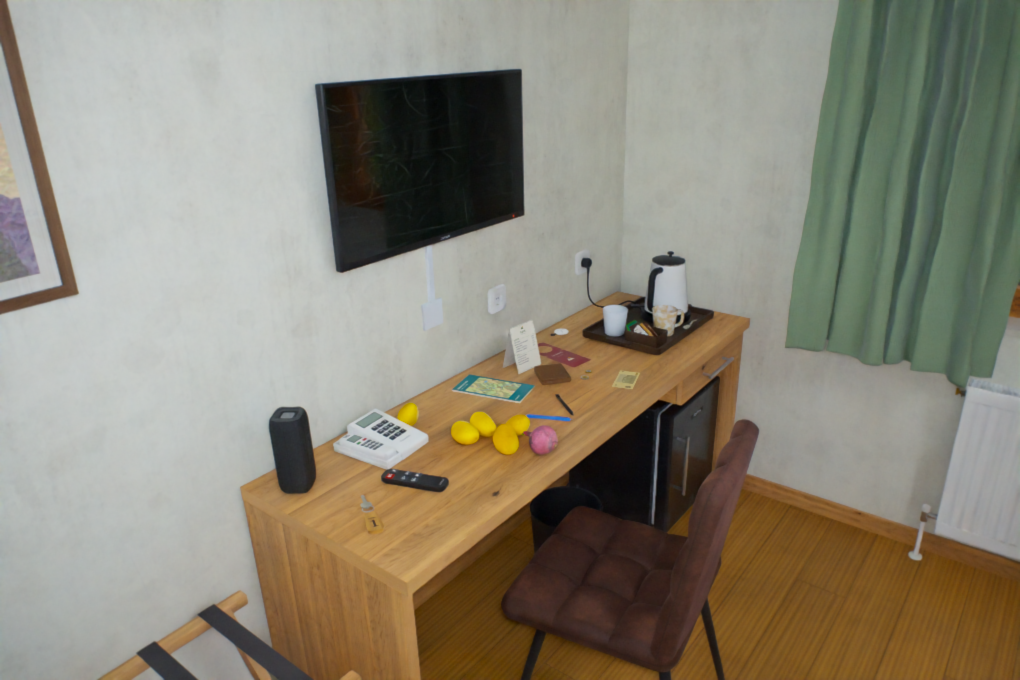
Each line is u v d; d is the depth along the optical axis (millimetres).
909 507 2605
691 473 2735
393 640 1519
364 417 1935
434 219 1989
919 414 2485
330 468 1805
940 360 2237
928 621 2289
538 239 2524
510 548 2677
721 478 1491
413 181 1897
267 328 1729
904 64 2067
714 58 2537
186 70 1446
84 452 1447
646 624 1678
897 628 2266
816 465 2776
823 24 2295
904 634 2242
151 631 1651
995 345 2174
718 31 2500
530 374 2285
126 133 1382
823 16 2288
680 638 1594
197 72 1465
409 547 1516
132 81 1370
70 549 1465
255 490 1722
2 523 1352
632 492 2687
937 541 2567
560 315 2741
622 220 2959
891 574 2494
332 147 1673
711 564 1608
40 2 1224
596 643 1673
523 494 1691
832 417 2679
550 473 1769
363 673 1649
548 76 2374
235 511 1766
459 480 1744
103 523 1509
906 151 2074
